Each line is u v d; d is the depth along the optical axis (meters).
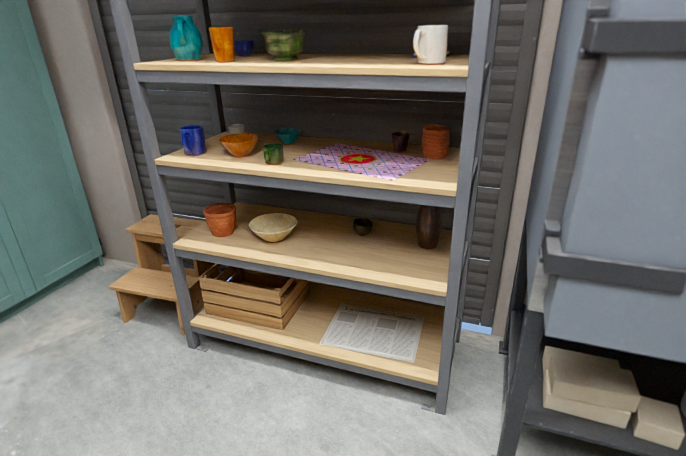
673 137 0.779
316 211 2.244
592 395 1.307
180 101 2.252
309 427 1.645
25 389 1.845
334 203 2.182
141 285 2.142
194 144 1.659
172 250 1.817
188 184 2.461
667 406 1.308
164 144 2.414
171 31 1.509
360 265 1.617
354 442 1.583
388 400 1.753
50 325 2.234
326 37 1.869
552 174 1.032
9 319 2.287
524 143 1.690
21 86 2.155
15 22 2.091
